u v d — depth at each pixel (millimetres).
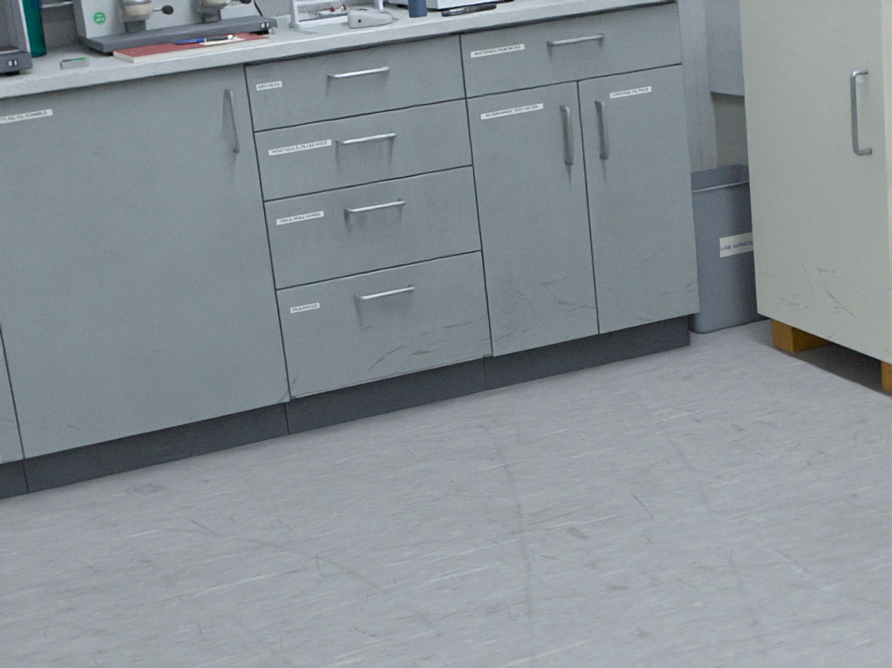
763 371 3930
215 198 3600
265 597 2989
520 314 3928
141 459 3737
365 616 2868
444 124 3756
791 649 2587
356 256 3747
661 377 3969
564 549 3052
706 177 4406
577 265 3955
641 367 4062
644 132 3944
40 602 3076
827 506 3113
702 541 3020
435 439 3715
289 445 3783
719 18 4669
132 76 3449
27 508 3569
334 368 3786
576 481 3375
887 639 2585
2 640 2933
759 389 3807
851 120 3559
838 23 3534
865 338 3672
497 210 3849
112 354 3591
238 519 3373
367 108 3681
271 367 3730
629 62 3890
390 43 3688
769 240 3972
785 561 2900
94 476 3706
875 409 3595
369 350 3808
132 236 3552
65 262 3512
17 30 3427
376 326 3801
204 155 3571
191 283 3621
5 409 3533
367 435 3791
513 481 3413
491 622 2792
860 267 3636
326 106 3646
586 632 2719
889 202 3495
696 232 4188
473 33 3734
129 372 3614
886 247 3531
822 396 3713
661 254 4032
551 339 3973
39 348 3531
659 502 3220
